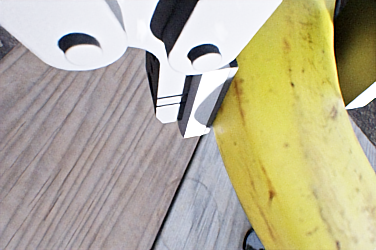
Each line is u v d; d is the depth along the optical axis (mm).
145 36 59
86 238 241
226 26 53
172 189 297
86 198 248
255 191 83
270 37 85
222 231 320
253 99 82
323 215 77
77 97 264
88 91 272
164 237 280
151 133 299
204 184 321
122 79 295
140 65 311
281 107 81
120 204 263
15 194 220
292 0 88
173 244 283
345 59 101
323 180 78
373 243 77
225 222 325
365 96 100
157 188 288
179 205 297
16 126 232
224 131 88
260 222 85
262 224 85
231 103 85
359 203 79
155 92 83
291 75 83
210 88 73
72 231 236
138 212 271
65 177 243
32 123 239
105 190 259
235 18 52
